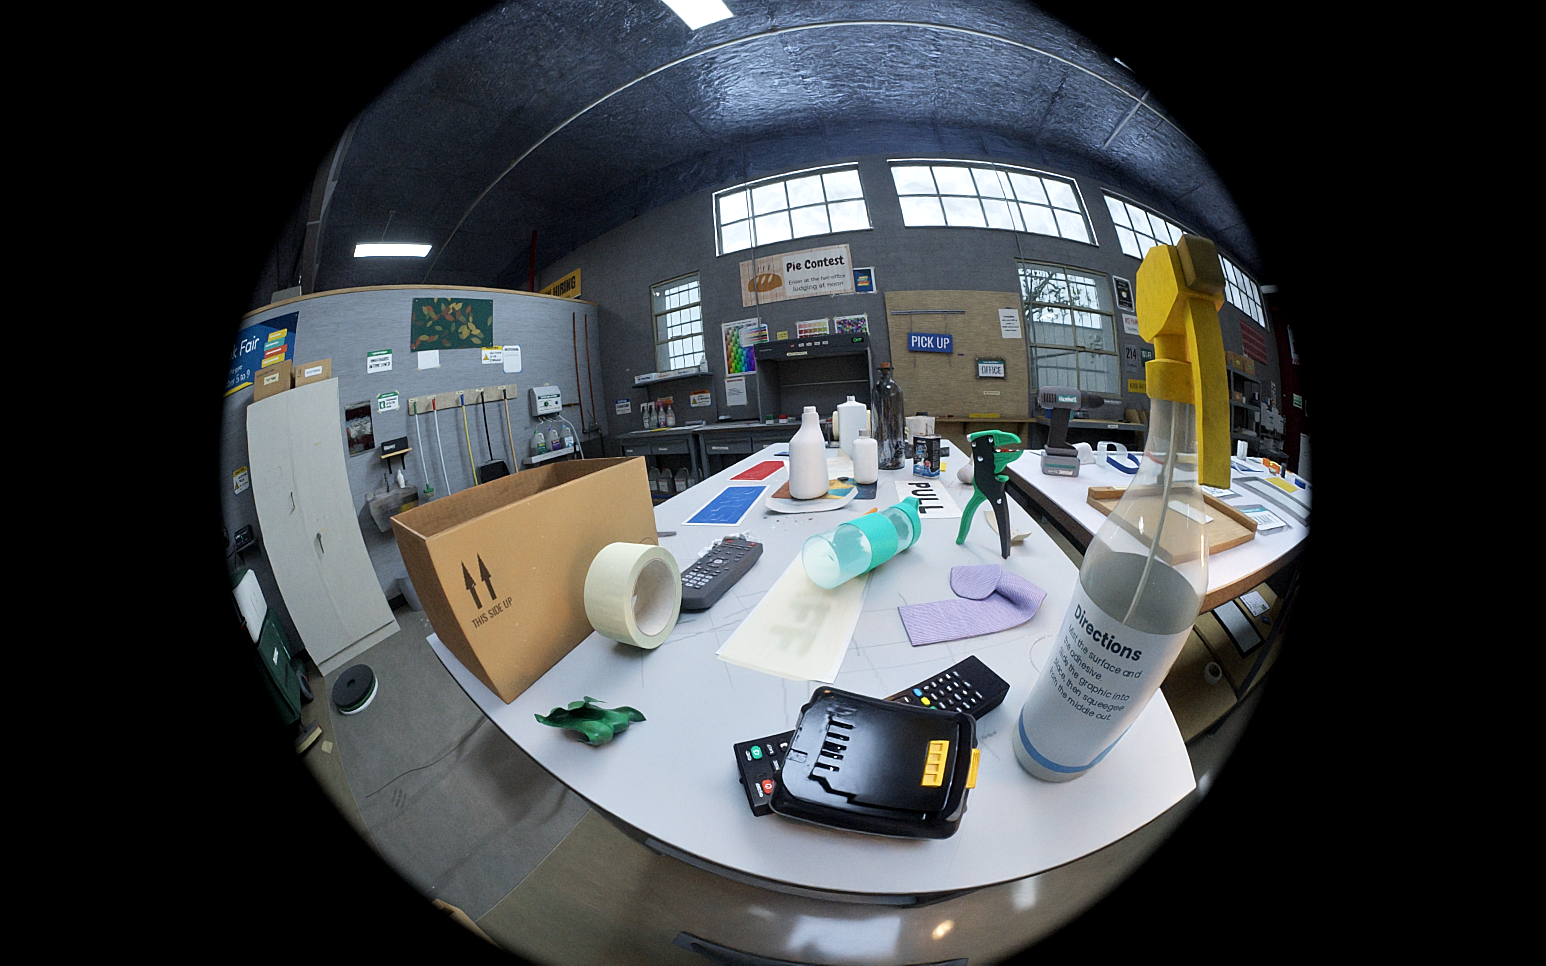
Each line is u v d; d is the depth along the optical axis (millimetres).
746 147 2587
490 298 2271
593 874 350
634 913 244
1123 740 83
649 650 300
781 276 2902
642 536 426
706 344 3346
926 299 2510
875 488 765
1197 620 453
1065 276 1960
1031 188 1814
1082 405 611
